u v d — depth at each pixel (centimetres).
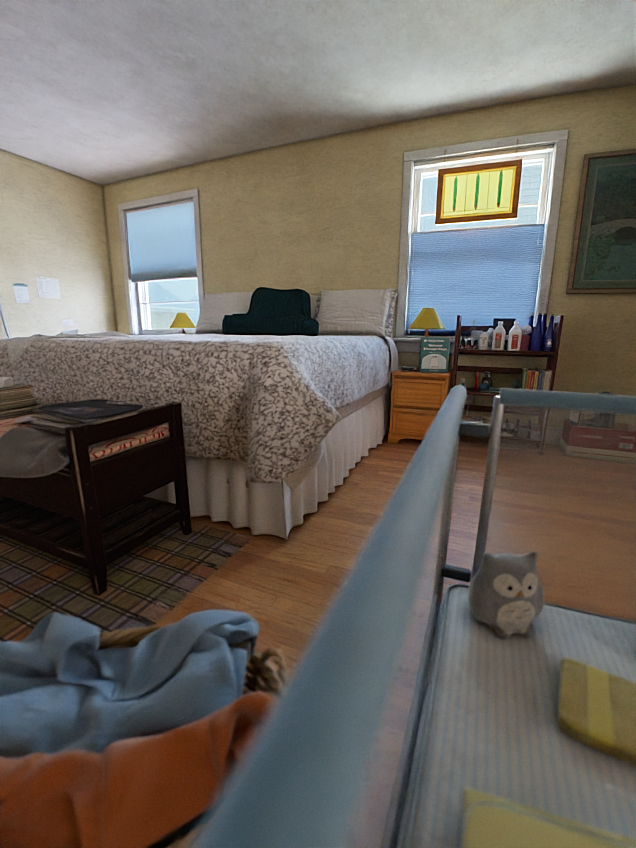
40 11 176.3
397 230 303.6
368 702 13.4
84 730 54.5
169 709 55.3
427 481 32.3
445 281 300.4
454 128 272.0
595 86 232.1
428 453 39.1
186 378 153.2
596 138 241.3
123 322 442.7
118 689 62.5
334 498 195.6
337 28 192.7
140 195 393.9
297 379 135.9
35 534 133.4
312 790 10.2
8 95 243.2
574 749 56.4
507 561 80.1
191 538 155.2
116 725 53.5
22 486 124.9
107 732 52.6
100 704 56.0
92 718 54.4
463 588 95.9
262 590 125.4
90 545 115.5
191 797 46.2
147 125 288.8
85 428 110.3
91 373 173.4
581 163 247.6
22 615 110.4
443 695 66.7
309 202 326.2
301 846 9.1
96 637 67.9
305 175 322.3
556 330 254.3
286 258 346.0
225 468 160.9
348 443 216.0
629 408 75.7
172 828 43.6
